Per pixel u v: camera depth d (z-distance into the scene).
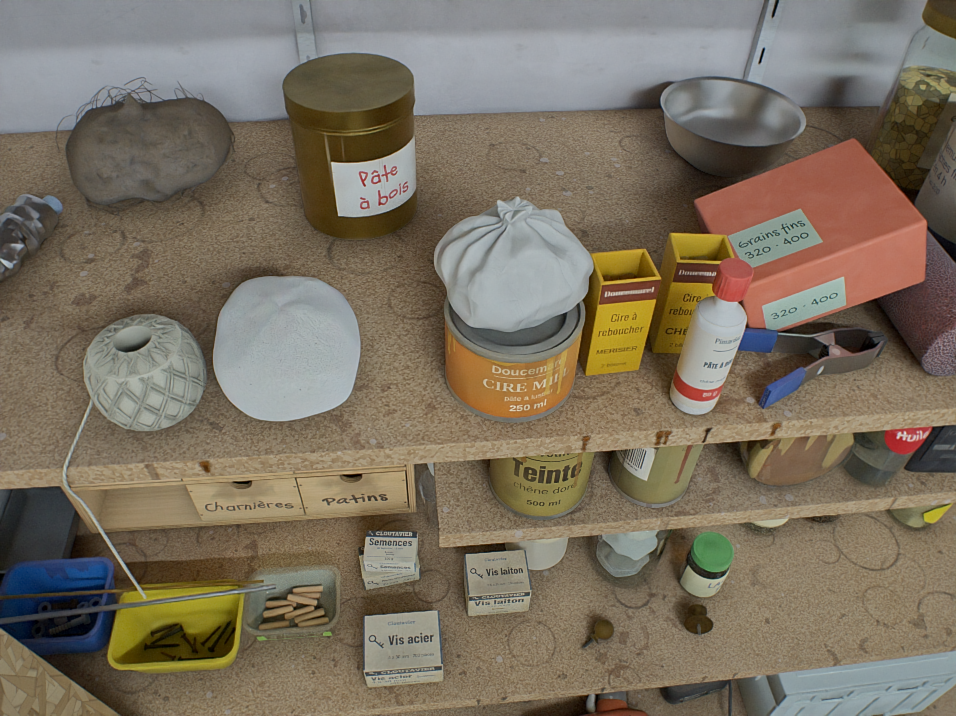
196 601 0.865
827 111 0.816
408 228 0.647
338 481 0.928
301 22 0.707
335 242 0.631
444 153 0.733
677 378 0.496
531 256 0.440
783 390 0.510
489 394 0.483
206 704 0.814
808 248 0.512
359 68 0.596
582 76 0.787
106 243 0.625
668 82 0.801
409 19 0.727
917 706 1.128
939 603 0.912
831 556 0.957
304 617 0.877
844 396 0.521
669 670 0.852
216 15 0.705
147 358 0.450
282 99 0.773
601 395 0.517
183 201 0.670
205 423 0.493
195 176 0.645
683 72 0.794
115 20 0.697
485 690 0.833
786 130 0.713
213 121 0.657
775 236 0.531
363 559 0.883
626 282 0.472
